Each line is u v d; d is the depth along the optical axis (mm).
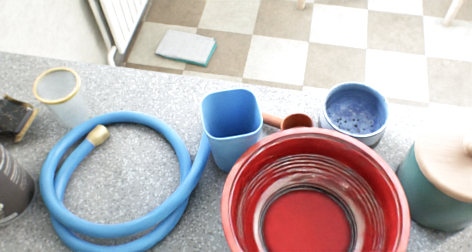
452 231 496
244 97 491
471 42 1895
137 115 564
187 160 529
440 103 1716
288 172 516
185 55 1825
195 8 2010
